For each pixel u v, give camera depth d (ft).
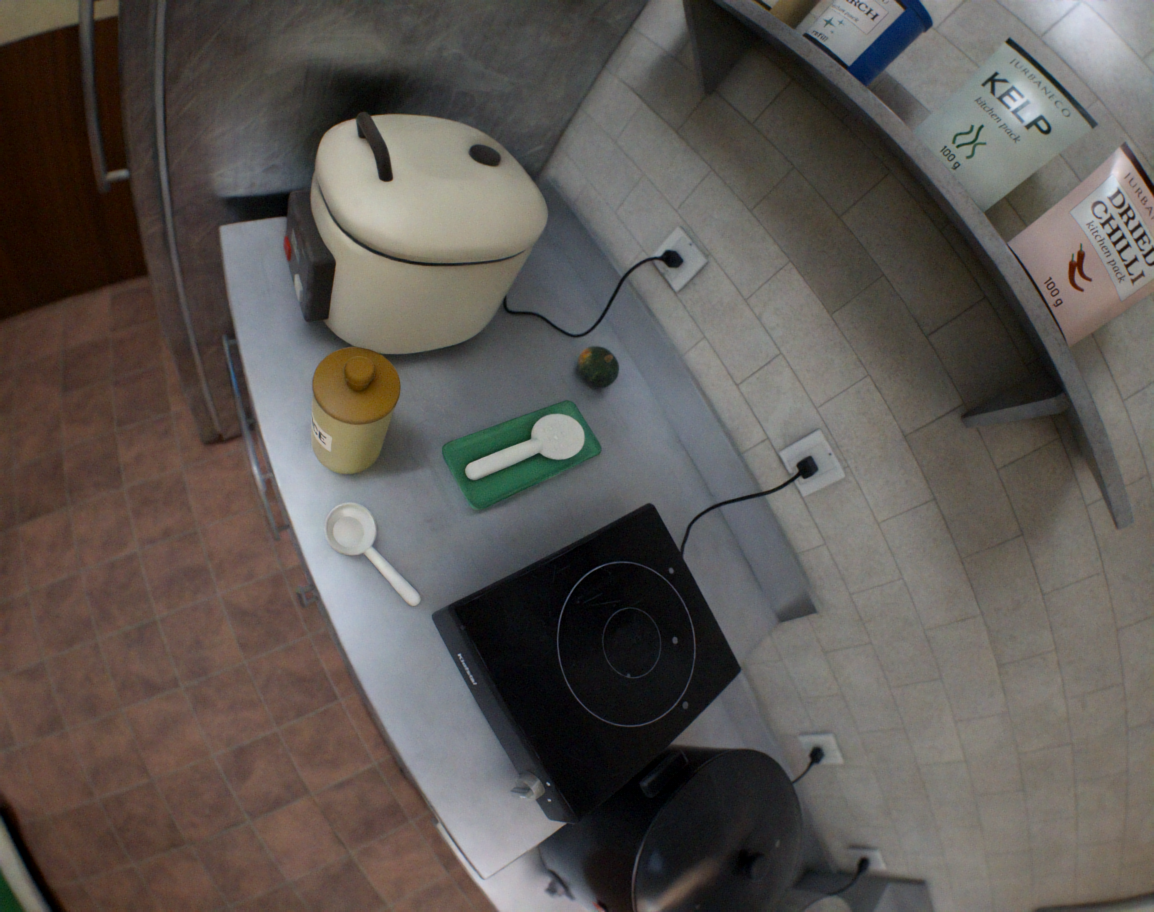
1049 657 1.272
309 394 1.797
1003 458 1.393
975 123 0.852
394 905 2.828
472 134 1.789
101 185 1.357
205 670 3.082
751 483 2.419
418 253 1.489
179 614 3.156
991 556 1.500
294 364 1.815
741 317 2.239
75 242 3.003
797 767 2.662
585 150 2.618
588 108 2.470
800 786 2.667
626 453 2.477
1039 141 0.716
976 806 1.563
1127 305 0.653
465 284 1.752
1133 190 0.491
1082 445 0.937
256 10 1.083
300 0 1.150
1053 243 0.762
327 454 1.603
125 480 3.302
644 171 2.363
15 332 2.945
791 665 2.553
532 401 2.331
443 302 1.792
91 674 2.492
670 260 2.303
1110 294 0.670
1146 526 0.867
